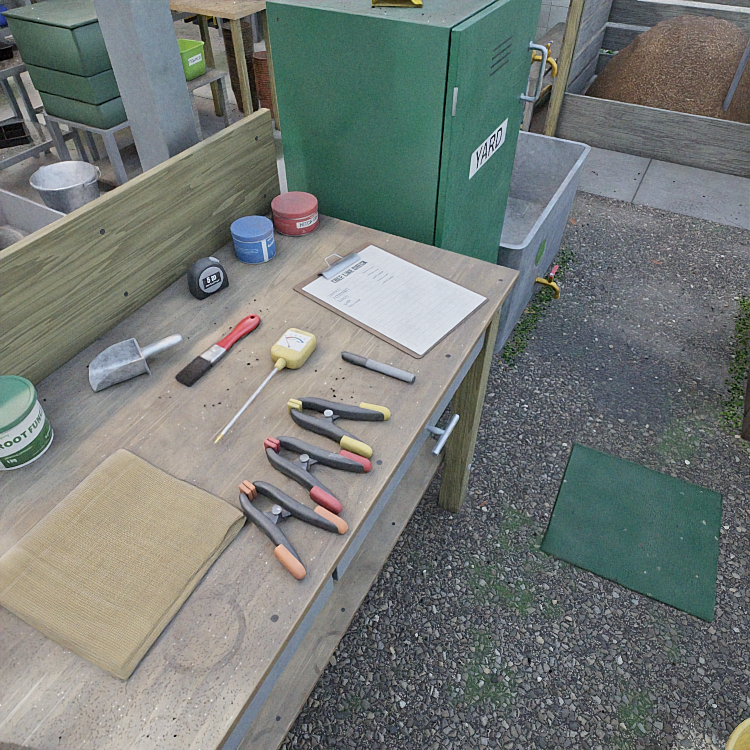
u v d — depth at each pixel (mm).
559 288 2557
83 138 3687
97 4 980
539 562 1632
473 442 1545
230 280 1168
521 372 2178
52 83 2702
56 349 967
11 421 782
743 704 1369
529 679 1414
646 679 1414
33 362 936
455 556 1644
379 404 928
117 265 1020
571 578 1598
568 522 1717
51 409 918
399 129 1181
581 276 2623
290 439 845
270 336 1046
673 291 2544
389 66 1108
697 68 3385
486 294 1137
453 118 1119
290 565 708
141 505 784
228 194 1215
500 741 1320
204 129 3788
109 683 633
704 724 1345
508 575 1604
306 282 1159
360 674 1421
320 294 1127
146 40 999
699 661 1444
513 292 2038
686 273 2642
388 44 1082
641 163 3452
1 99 4168
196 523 765
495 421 2005
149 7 982
